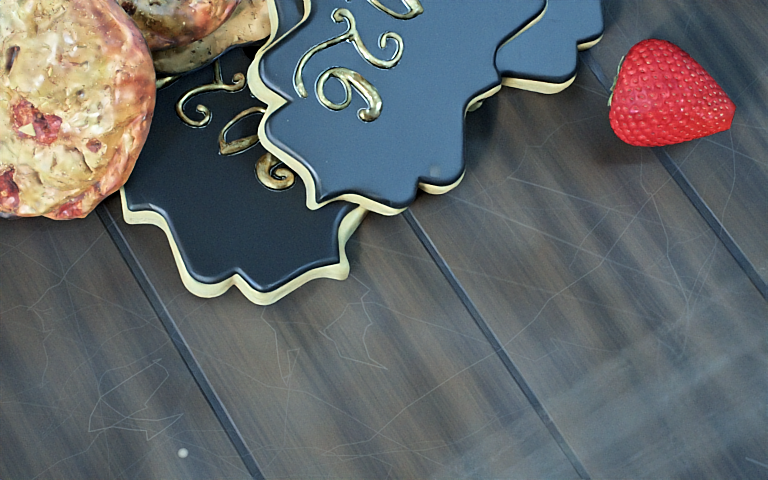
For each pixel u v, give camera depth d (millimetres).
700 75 515
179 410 494
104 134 488
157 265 515
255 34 527
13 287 511
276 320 508
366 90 508
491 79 521
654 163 535
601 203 528
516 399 498
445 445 491
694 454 492
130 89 481
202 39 518
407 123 512
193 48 518
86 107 485
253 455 488
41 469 485
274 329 506
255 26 526
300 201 512
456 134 516
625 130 519
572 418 496
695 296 515
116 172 498
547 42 537
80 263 515
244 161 515
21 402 494
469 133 539
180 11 503
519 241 522
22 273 513
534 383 501
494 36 524
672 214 527
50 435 490
